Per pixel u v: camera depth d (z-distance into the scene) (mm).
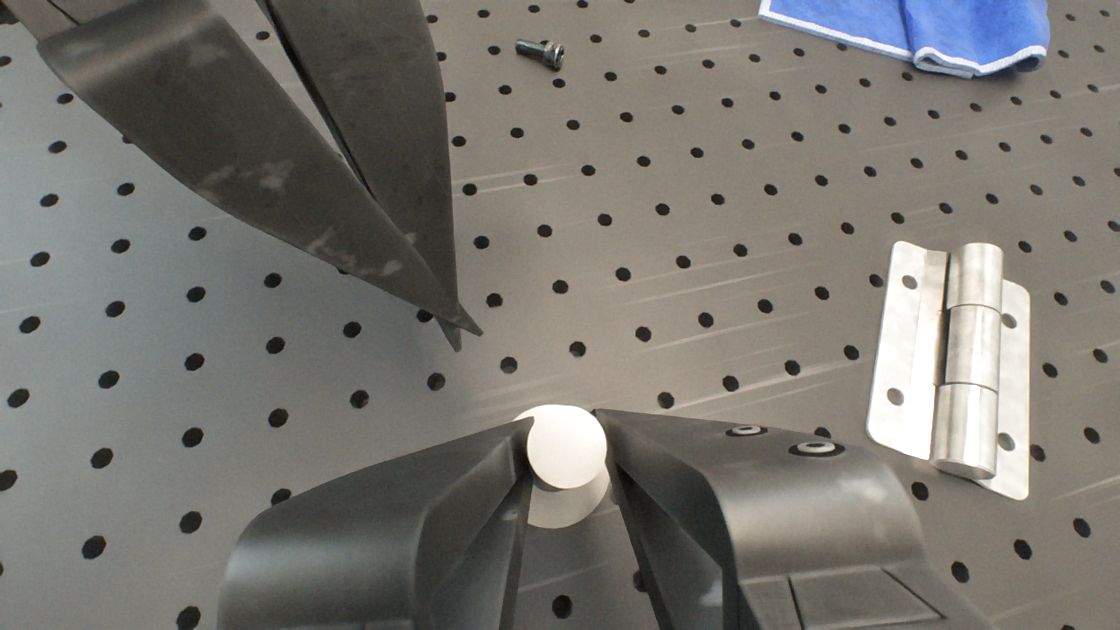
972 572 154
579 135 210
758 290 188
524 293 179
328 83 70
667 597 78
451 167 198
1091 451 174
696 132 217
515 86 218
